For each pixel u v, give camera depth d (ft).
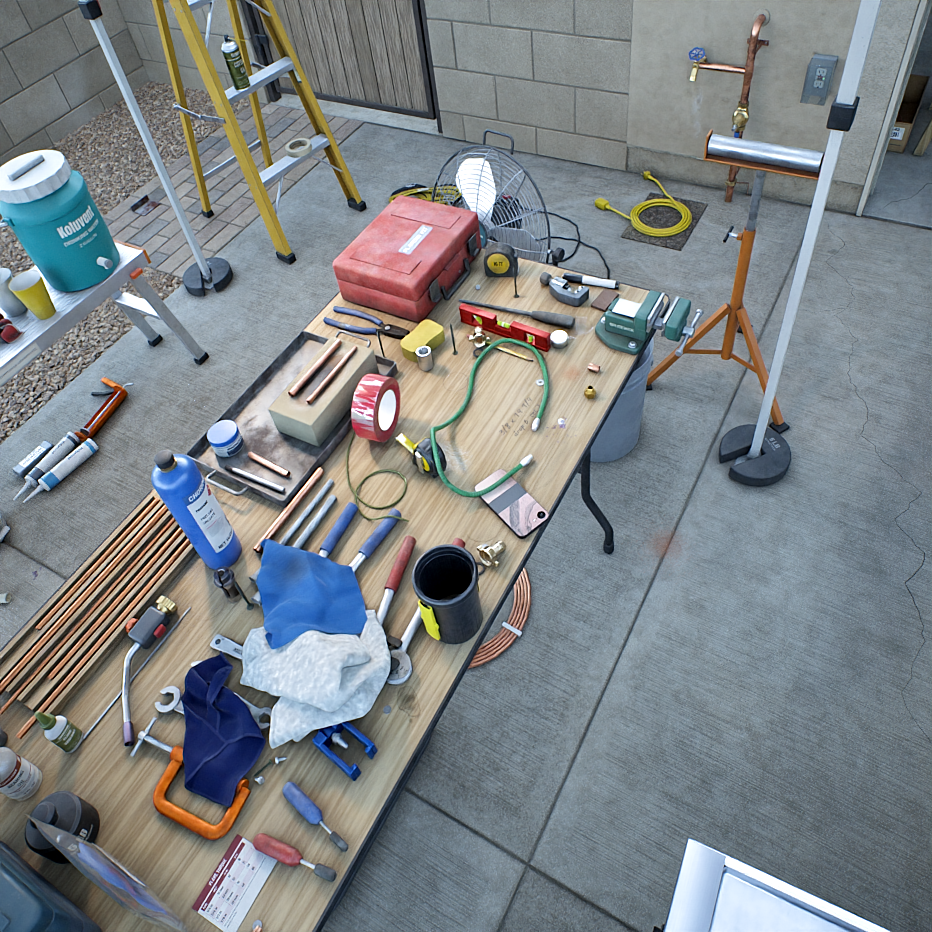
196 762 3.657
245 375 9.242
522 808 5.731
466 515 4.487
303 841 3.439
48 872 3.484
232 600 4.267
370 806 3.502
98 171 13.058
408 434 4.954
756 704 6.017
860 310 8.703
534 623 6.690
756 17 8.857
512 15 10.406
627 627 6.564
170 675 4.048
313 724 3.619
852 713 5.887
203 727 3.797
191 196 12.147
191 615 4.271
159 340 9.834
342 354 5.188
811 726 5.862
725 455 7.453
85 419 9.077
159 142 13.467
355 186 11.085
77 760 3.808
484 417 4.971
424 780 5.946
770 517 7.095
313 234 11.034
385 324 5.694
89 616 4.303
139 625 4.156
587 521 7.307
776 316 8.804
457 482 4.653
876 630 6.285
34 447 8.872
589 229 10.316
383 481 4.727
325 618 4.076
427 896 5.431
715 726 5.946
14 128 13.278
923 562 6.622
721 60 9.406
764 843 5.393
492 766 5.953
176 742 3.807
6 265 11.478
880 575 6.593
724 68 9.186
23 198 7.048
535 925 5.240
